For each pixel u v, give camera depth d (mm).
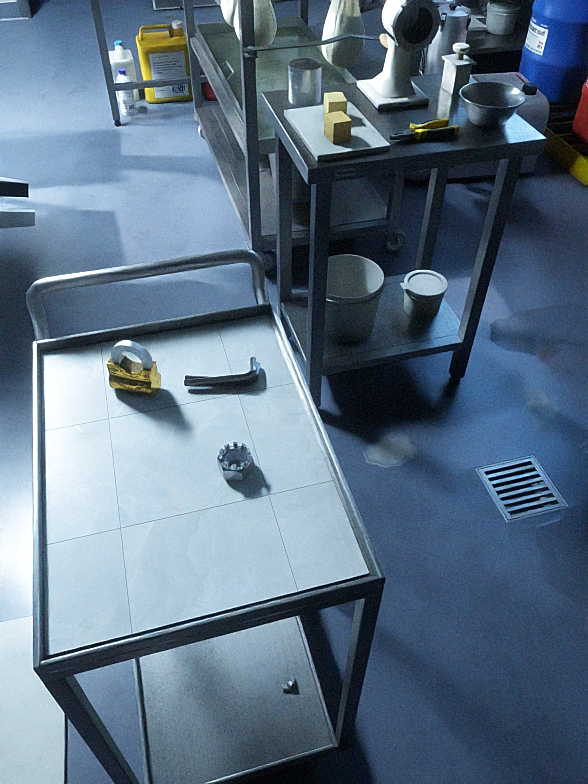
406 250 2756
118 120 3565
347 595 809
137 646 752
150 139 3472
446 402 2141
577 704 1484
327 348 2023
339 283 2122
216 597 802
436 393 2169
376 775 1381
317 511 890
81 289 2554
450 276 2629
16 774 1367
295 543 855
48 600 798
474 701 1487
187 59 3669
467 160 1548
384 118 1639
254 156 2238
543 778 1379
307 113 1621
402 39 1536
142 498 903
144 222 2897
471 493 1888
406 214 2958
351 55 2321
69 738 1428
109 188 3106
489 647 1574
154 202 3018
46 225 2875
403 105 1673
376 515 1834
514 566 1726
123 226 2873
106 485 918
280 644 1424
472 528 1806
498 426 2069
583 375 2234
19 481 1908
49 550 846
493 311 2474
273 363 1094
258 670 1384
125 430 989
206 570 827
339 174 1481
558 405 2135
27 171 3218
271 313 1177
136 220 2908
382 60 4304
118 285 2573
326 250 1657
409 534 1792
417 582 1692
